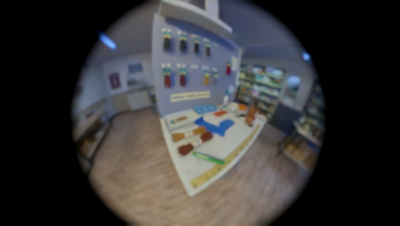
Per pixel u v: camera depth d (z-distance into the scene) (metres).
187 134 0.330
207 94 0.604
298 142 0.581
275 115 1.619
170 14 0.139
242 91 2.589
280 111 1.445
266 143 1.214
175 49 0.306
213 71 0.521
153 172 0.757
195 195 0.571
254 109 0.376
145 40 1.037
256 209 0.305
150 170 0.771
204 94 0.587
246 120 0.435
